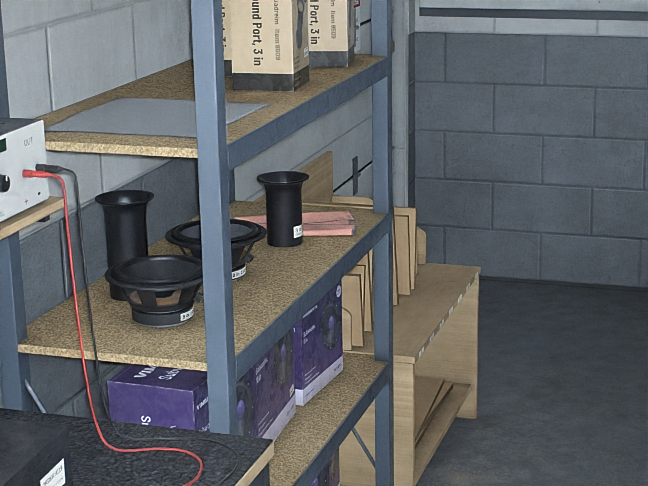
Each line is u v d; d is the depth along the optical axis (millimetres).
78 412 3126
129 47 3248
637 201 5668
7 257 2534
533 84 5669
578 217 5759
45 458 1846
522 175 5783
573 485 4017
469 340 4421
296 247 3158
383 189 3412
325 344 3358
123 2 3202
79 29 3010
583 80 5604
